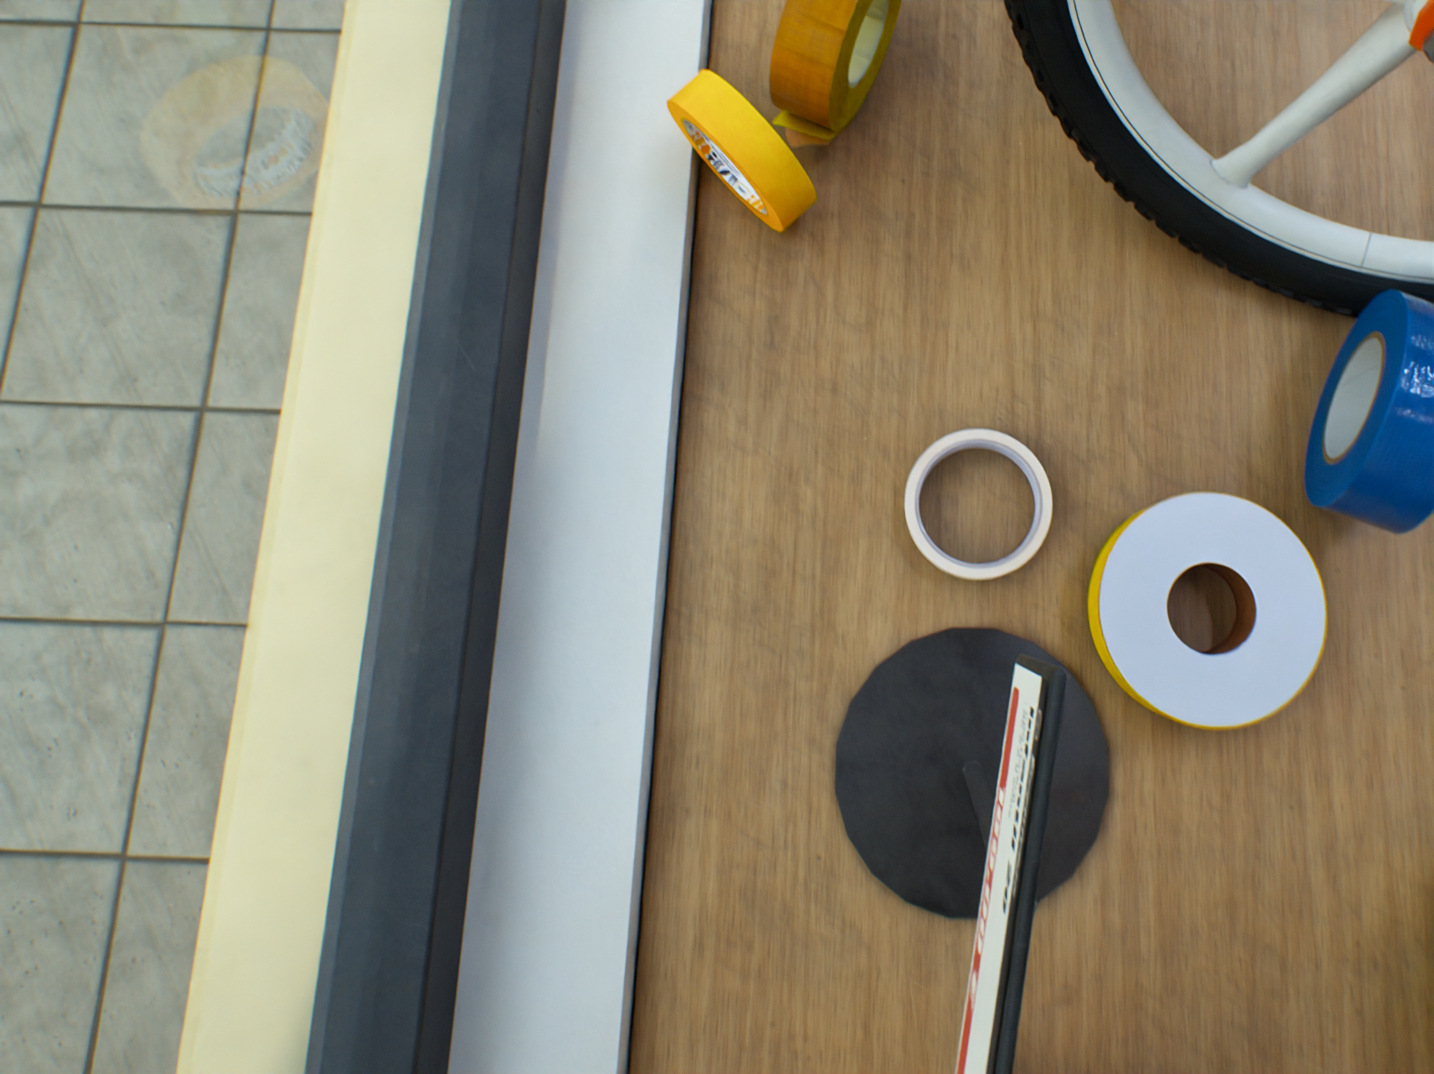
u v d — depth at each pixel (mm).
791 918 685
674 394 745
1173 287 775
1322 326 769
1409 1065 668
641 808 689
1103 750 701
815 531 737
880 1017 673
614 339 745
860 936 683
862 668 718
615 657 699
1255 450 750
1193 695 670
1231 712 668
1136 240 782
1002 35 817
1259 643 677
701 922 684
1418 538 737
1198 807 700
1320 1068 667
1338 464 670
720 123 684
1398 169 795
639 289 752
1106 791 696
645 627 703
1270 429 753
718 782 702
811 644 721
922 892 682
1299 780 703
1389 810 700
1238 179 717
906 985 677
